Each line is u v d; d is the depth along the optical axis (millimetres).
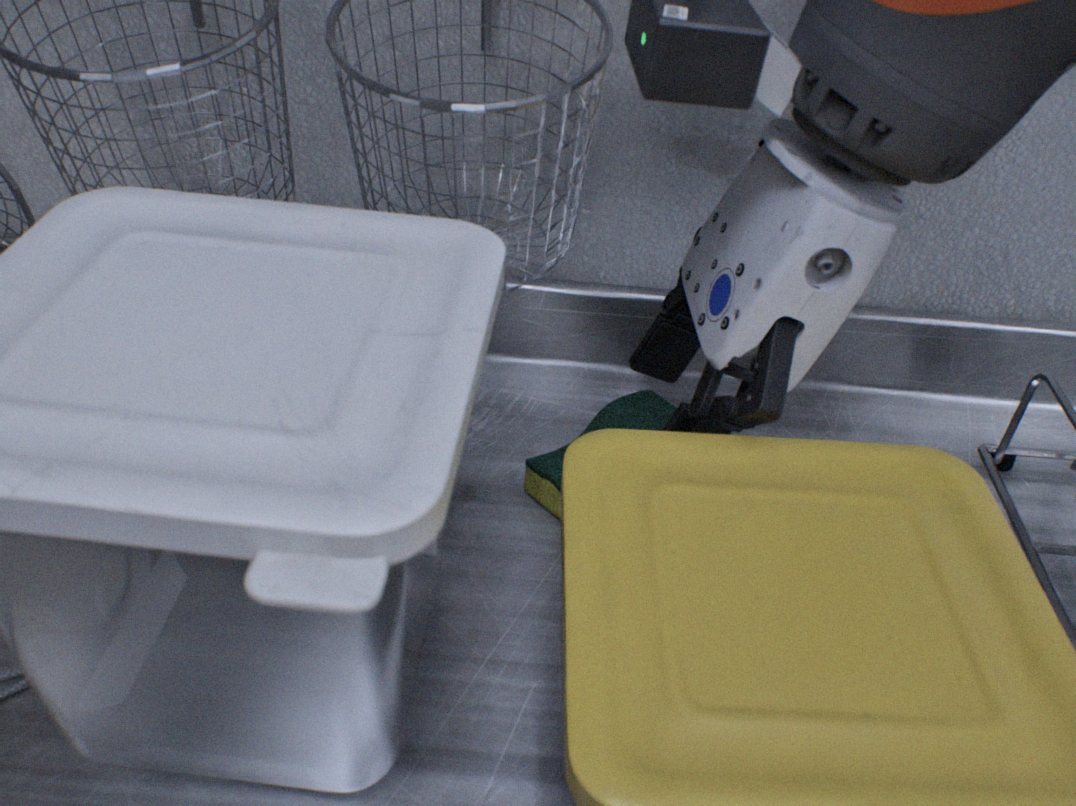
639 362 557
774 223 431
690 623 358
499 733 432
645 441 437
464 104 404
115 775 405
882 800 303
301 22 547
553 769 420
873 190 434
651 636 352
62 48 565
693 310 490
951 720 330
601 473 421
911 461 437
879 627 361
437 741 427
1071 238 598
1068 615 509
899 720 328
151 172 611
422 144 588
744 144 574
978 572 387
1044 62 362
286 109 512
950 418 640
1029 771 317
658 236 616
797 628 359
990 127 382
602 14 457
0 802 393
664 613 359
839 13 379
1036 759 321
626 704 328
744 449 437
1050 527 562
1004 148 565
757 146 575
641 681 336
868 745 321
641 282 637
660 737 319
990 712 334
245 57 562
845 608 368
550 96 413
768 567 382
